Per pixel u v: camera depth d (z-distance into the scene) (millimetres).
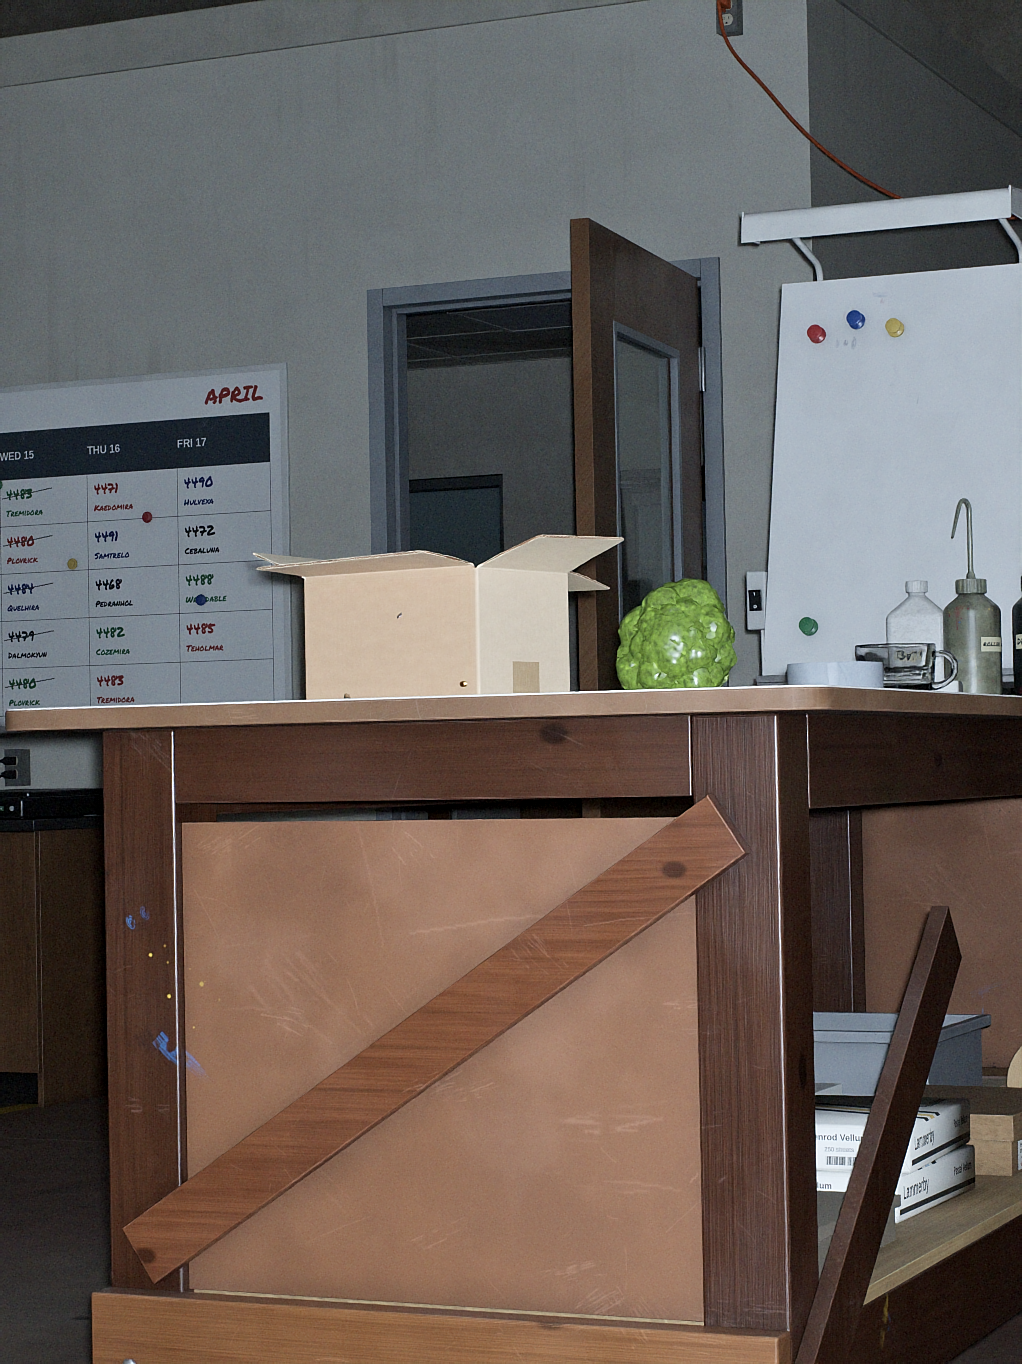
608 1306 2725
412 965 2815
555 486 13107
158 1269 2890
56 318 8382
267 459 8073
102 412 8296
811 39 7496
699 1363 2636
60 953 7816
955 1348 3120
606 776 2723
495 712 2671
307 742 2853
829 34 7634
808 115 7460
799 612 4949
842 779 2820
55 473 8357
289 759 2861
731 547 7525
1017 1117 3599
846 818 4896
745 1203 2659
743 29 7536
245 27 8121
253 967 2887
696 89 7587
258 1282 2878
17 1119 7458
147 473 8231
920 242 8346
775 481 5022
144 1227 2897
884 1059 4030
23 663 8390
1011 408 4876
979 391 4906
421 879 2813
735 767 2670
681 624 3286
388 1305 2801
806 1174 2690
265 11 8096
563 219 7735
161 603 8205
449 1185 2795
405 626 3107
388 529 7931
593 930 2705
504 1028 2741
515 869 2772
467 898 2792
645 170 7641
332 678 3166
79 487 8323
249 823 2891
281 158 8088
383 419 7931
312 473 8031
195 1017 2913
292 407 8060
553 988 2720
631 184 7657
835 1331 2695
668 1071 2705
